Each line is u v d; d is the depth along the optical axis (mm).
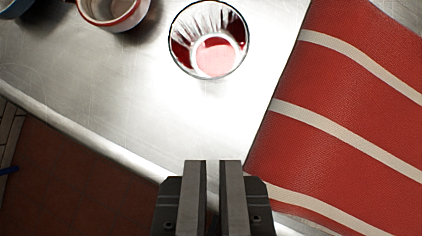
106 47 336
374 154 319
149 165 337
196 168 106
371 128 318
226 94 331
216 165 334
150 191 1257
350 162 320
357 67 306
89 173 1269
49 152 1276
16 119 1212
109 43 336
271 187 303
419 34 316
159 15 332
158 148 337
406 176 317
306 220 324
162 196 101
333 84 303
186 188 97
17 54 343
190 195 94
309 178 313
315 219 322
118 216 1269
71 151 1270
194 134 334
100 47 336
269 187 304
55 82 341
